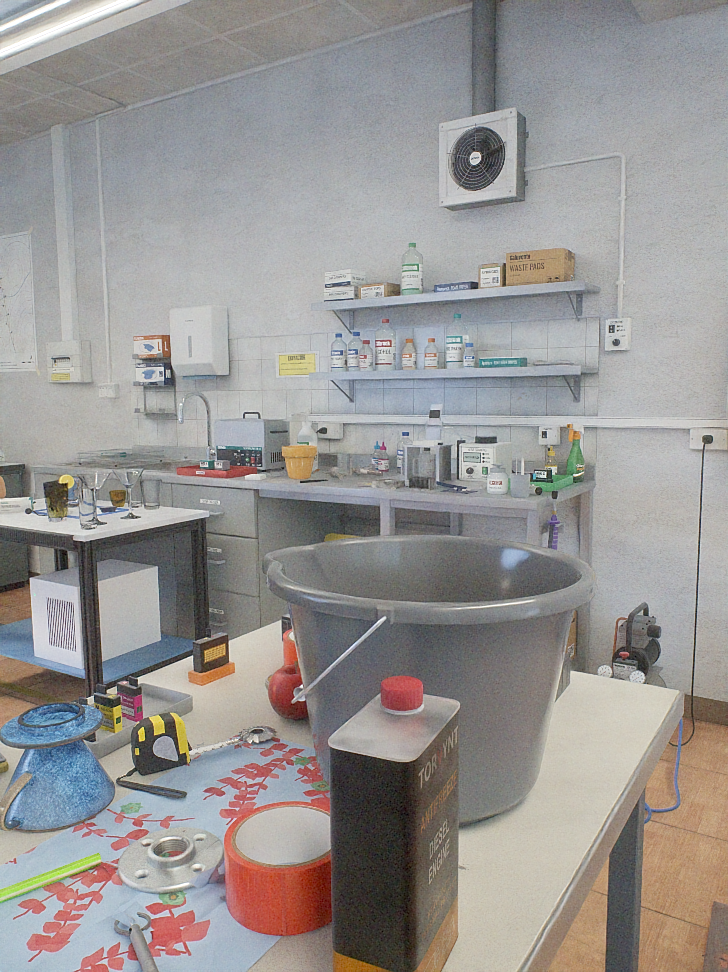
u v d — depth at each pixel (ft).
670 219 9.002
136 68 11.865
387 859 1.679
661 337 9.196
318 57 11.311
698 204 8.826
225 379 12.914
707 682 9.337
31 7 9.421
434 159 10.506
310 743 3.109
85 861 2.275
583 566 2.669
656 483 9.408
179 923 2.049
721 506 9.042
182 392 13.478
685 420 9.052
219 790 2.738
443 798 1.830
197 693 3.639
